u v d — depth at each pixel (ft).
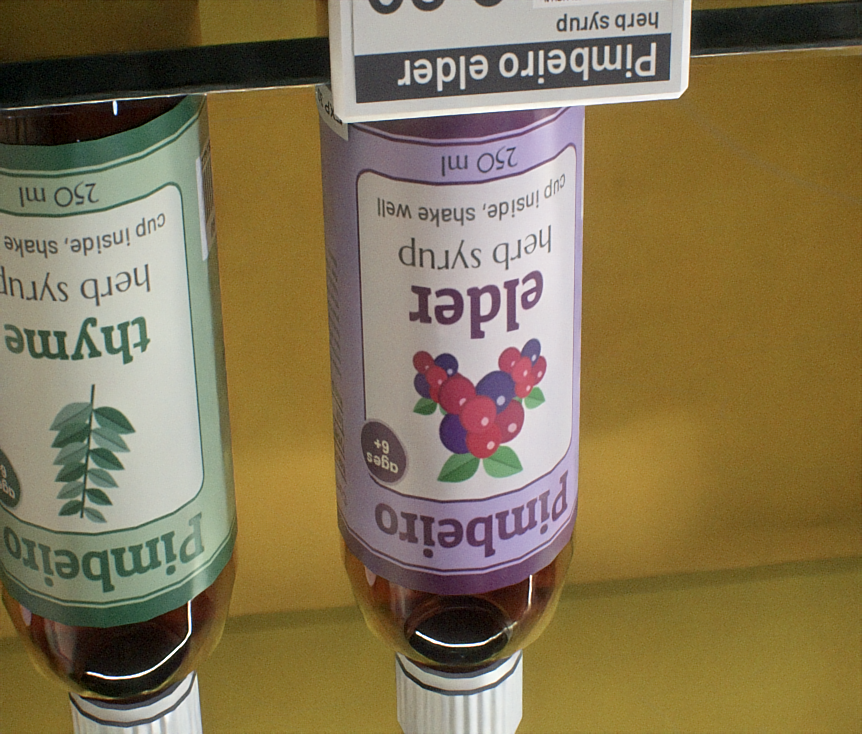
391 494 1.433
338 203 1.365
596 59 1.154
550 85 1.158
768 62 1.951
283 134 1.932
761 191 2.014
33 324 1.327
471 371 1.372
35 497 1.396
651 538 2.191
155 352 1.356
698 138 1.980
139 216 1.309
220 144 1.929
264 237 1.978
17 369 1.350
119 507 1.394
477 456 1.403
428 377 1.376
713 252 2.040
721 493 2.174
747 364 2.104
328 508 2.128
